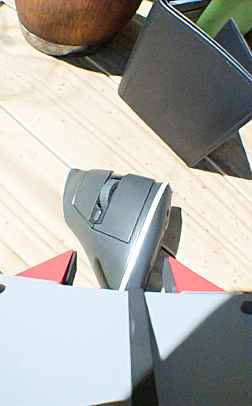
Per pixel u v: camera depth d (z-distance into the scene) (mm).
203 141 245
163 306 92
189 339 77
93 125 264
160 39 195
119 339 76
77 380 60
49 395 54
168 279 142
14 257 211
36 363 63
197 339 77
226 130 220
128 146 269
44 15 208
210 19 290
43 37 240
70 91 266
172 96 232
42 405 51
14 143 235
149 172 269
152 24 189
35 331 74
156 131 278
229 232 279
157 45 201
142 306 88
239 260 275
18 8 216
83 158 252
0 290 88
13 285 93
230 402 55
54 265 136
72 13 205
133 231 177
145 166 269
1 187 222
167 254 252
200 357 70
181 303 95
